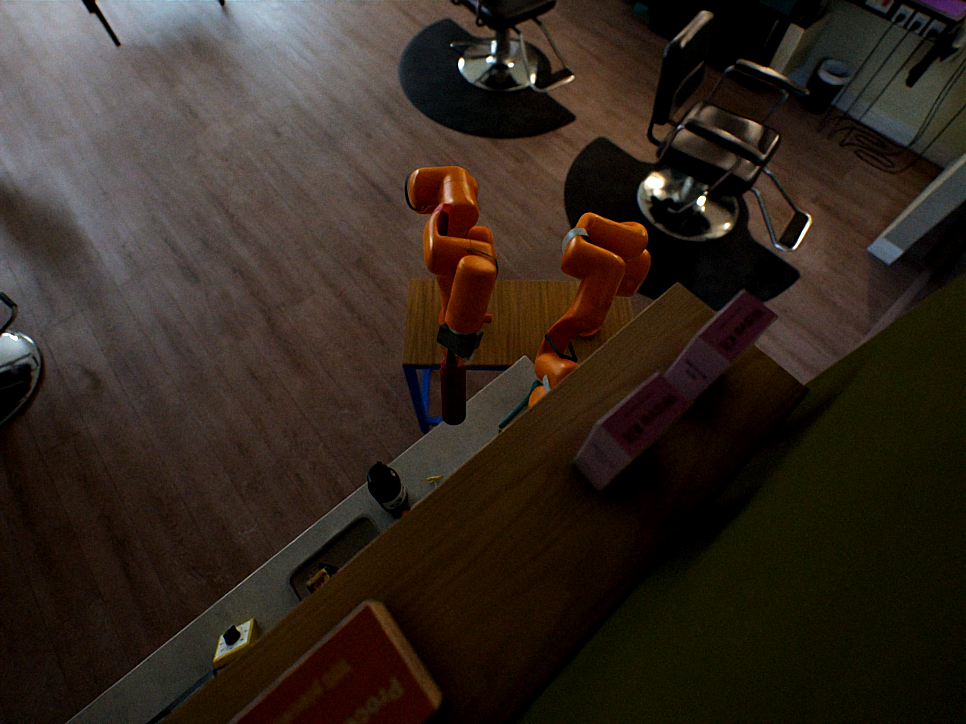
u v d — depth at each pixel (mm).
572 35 3831
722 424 668
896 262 2826
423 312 1760
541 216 2946
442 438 1389
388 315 2601
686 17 3547
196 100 3392
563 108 3403
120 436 2269
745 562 347
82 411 2323
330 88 3477
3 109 3315
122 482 2171
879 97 3268
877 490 273
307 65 3597
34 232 2823
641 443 500
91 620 1921
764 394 690
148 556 2033
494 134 3266
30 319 2553
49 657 1862
